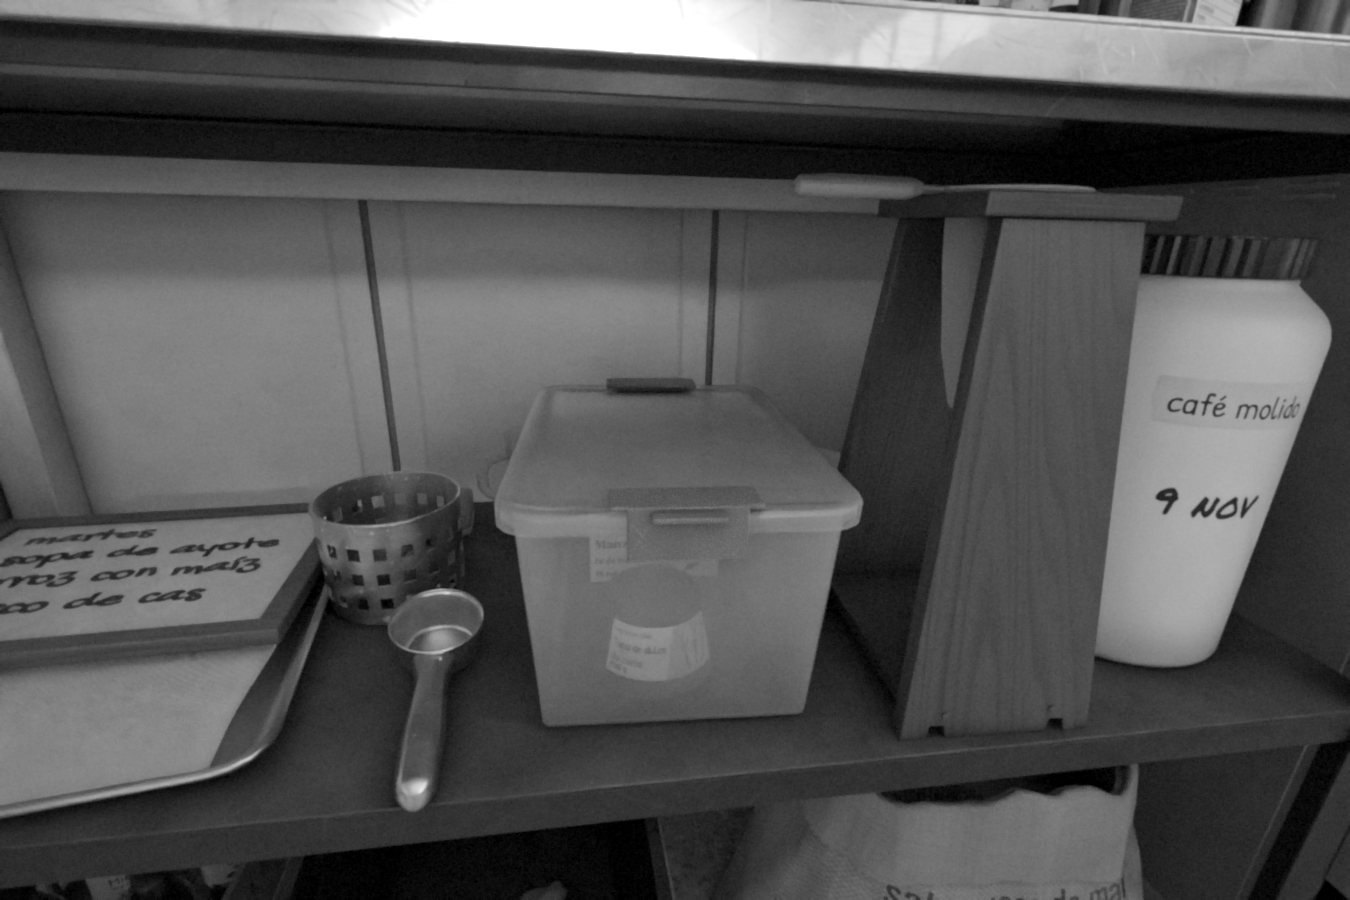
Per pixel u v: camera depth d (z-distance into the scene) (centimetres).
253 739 43.8
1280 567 61.0
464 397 85.8
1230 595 52.1
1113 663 54.2
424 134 65.8
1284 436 47.1
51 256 73.5
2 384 72.7
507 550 70.4
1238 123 32.3
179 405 80.9
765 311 87.7
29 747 42.5
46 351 76.7
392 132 64.9
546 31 25.3
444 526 57.0
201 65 25.4
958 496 41.1
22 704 46.2
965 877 50.7
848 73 28.3
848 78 28.9
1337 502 56.3
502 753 43.5
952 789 68.6
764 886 63.6
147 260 75.0
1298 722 48.9
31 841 36.7
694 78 28.0
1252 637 58.2
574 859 86.9
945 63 27.9
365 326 80.9
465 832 40.7
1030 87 30.1
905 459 57.5
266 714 46.0
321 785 40.7
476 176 72.6
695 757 43.6
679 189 76.2
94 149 63.8
